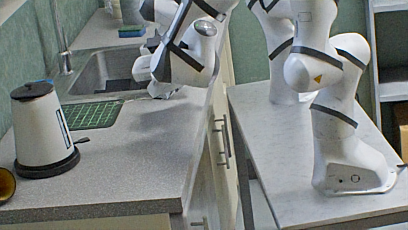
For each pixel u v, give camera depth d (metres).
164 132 2.526
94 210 2.182
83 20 3.685
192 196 2.314
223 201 3.245
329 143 2.282
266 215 3.879
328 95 2.279
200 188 2.462
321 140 2.291
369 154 2.301
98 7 3.952
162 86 2.536
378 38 3.889
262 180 2.440
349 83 2.250
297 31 2.208
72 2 3.544
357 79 2.256
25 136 2.329
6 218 2.217
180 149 2.402
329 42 2.228
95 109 2.765
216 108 3.277
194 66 2.366
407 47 3.891
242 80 4.029
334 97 2.266
